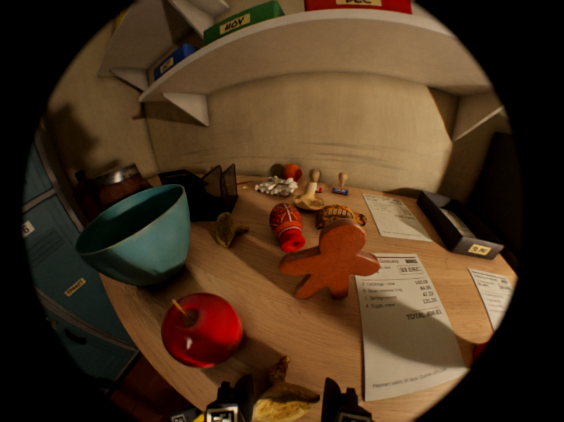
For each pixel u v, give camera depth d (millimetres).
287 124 442
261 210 356
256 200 404
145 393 235
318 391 71
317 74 317
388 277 169
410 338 89
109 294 136
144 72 446
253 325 138
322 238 106
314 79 329
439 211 229
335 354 101
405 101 256
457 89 129
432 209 259
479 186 211
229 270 208
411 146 314
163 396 258
